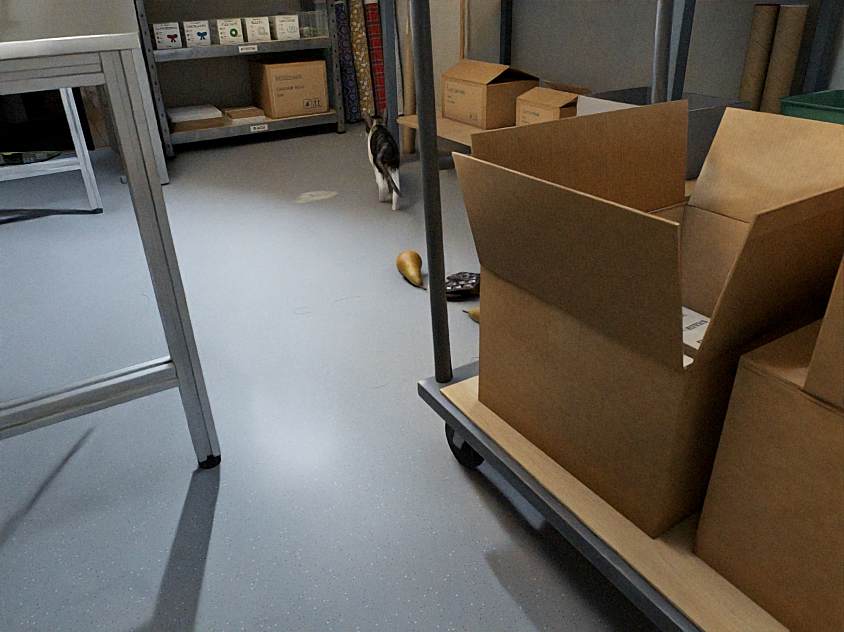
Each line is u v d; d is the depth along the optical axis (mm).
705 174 1045
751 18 1987
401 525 972
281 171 2907
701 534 683
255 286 1778
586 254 646
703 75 2188
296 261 1933
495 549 925
